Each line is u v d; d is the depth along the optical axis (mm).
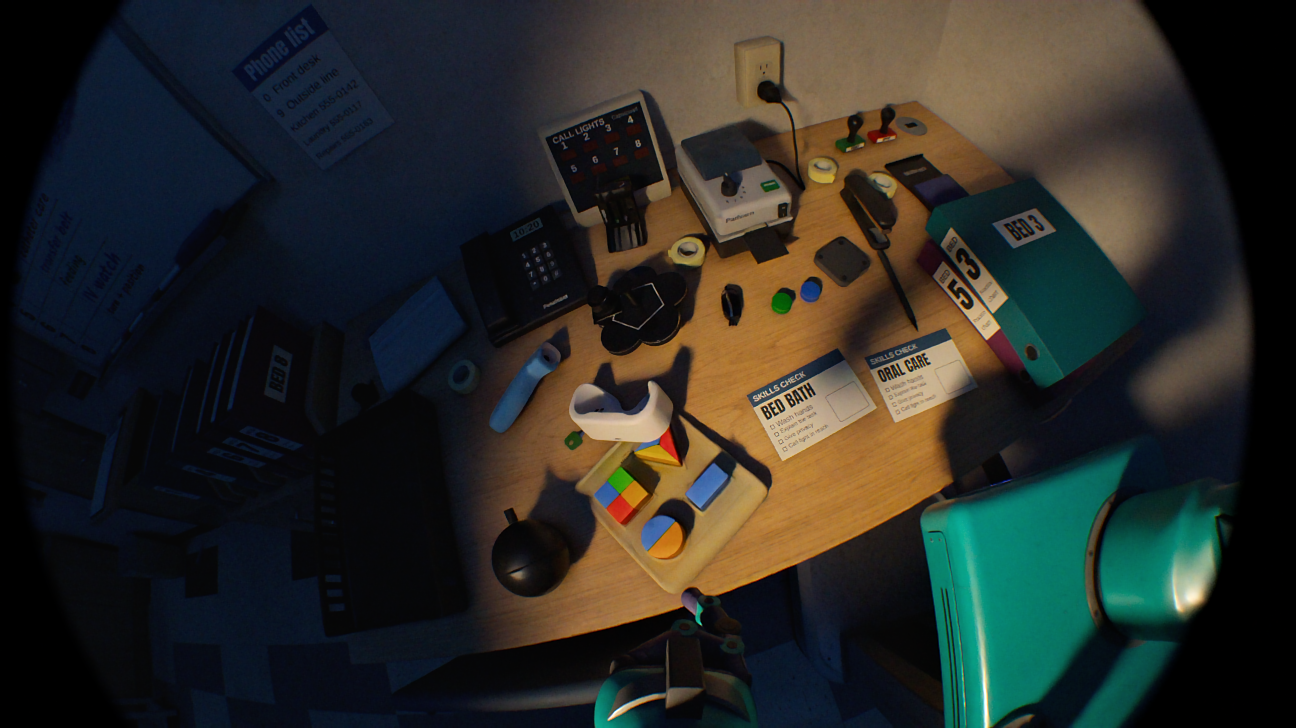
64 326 367
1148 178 284
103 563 1212
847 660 655
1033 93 430
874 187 582
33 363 316
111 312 432
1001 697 162
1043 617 177
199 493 648
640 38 500
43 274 272
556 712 931
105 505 459
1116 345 369
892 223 501
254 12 265
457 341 662
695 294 589
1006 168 576
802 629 756
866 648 589
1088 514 194
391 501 548
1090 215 424
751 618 956
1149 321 357
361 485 575
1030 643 172
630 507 440
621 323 562
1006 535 215
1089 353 306
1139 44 194
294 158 457
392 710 993
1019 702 154
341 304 744
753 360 522
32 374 314
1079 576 177
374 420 588
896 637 597
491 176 638
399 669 1065
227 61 293
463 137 556
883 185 599
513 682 372
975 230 416
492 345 638
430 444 577
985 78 515
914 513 769
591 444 523
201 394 546
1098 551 178
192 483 638
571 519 483
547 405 564
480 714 957
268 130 401
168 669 1179
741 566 413
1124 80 251
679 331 567
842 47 568
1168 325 319
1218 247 195
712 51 544
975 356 440
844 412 459
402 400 573
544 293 620
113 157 265
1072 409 584
